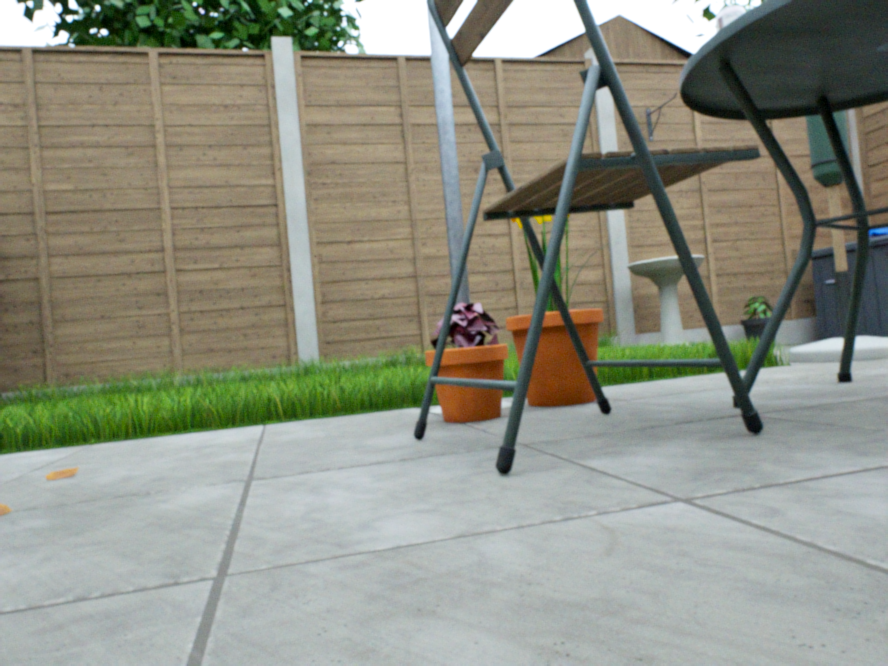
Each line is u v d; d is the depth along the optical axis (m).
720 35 1.181
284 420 1.898
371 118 3.459
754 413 0.981
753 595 0.417
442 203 3.531
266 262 3.292
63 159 3.089
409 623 0.422
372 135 3.456
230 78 3.292
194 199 3.224
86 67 3.131
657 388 1.902
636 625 0.389
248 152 3.297
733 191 3.985
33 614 0.503
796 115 1.676
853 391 1.415
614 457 0.920
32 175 3.039
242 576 0.546
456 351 1.454
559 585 0.463
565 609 0.421
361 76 3.455
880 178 4.063
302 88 3.361
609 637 0.377
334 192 3.392
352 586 0.499
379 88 3.475
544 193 1.170
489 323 1.523
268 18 5.406
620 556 0.512
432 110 3.543
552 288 1.361
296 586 0.510
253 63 3.320
